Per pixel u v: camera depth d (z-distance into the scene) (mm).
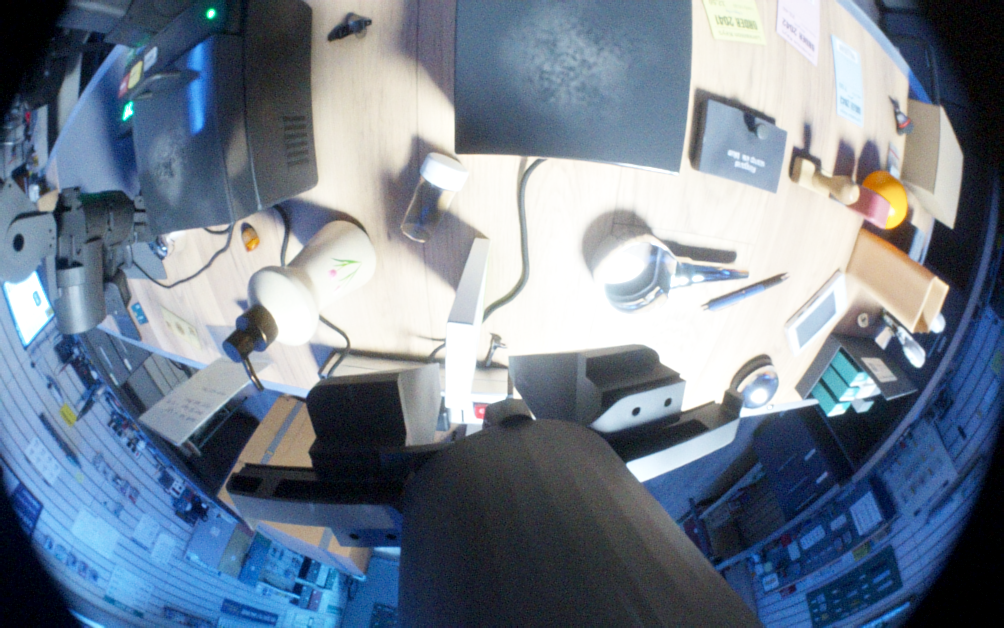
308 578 2655
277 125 181
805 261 260
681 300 306
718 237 264
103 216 111
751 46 155
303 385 430
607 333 335
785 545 1043
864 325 273
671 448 76
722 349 337
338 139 242
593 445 56
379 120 233
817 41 119
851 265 240
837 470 866
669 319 319
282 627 1861
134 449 1002
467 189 264
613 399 78
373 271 294
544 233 281
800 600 773
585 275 300
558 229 278
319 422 77
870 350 270
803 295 284
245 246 284
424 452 69
